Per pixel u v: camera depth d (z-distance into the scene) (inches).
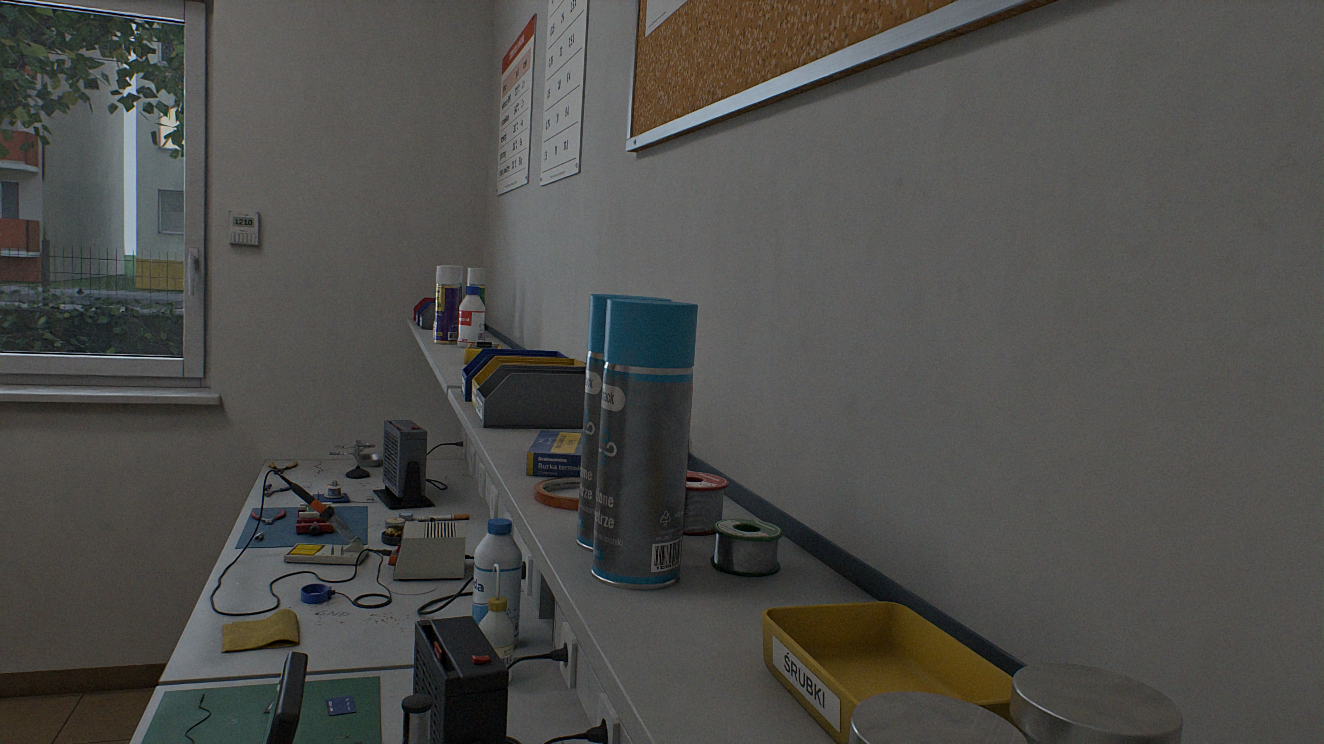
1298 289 16.00
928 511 26.27
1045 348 21.91
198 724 54.65
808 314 33.70
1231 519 17.12
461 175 125.75
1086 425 20.61
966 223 24.93
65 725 111.47
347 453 114.58
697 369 44.79
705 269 44.08
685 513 31.25
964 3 24.22
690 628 23.15
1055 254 21.67
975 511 24.26
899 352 27.90
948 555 25.32
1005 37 23.58
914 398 27.08
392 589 78.62
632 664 20.84
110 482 117.76
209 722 54.96
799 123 34.80
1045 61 22.16
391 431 105.48
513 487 36.24
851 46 29.88
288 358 122.18
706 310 43.81
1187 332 18.14
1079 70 21.09
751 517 34.04
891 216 28.51
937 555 25.81
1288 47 16.29
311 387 123.52
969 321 24.70
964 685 19.44
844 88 31.55
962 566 24.72
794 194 35.06
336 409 124.84
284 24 116.90
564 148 75.78
